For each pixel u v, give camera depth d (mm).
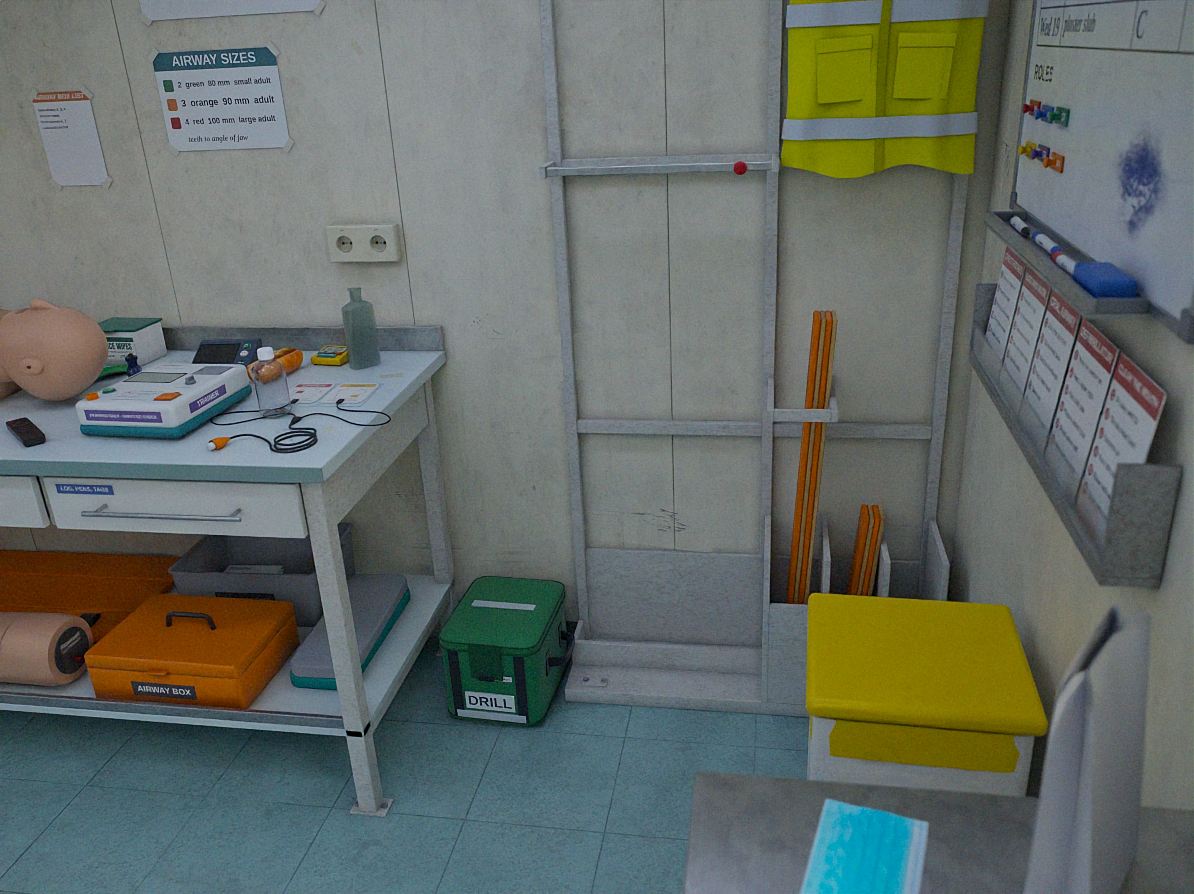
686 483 2370
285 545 2565
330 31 2100
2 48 2240
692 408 2293
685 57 2000
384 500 2536
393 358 2292
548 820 2025
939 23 1791
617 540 2464
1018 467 1723
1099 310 1100
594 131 2087
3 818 2110
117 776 2217
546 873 1896
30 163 2339
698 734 2252
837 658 1518
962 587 2194
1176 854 881
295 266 2325
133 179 2310
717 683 2366
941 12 1779
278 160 2231
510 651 2219
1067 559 1430
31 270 2451
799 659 2229
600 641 2443
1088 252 1314
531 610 2330
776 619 2198
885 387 2195
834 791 975
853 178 2035
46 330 1985
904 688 1441
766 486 2305
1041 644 1556
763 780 994
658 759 2180
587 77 2047
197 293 2397
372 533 2582
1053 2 1507
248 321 2403
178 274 2386
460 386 2373
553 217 2144
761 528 2349
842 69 1850
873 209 2052
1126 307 1094
